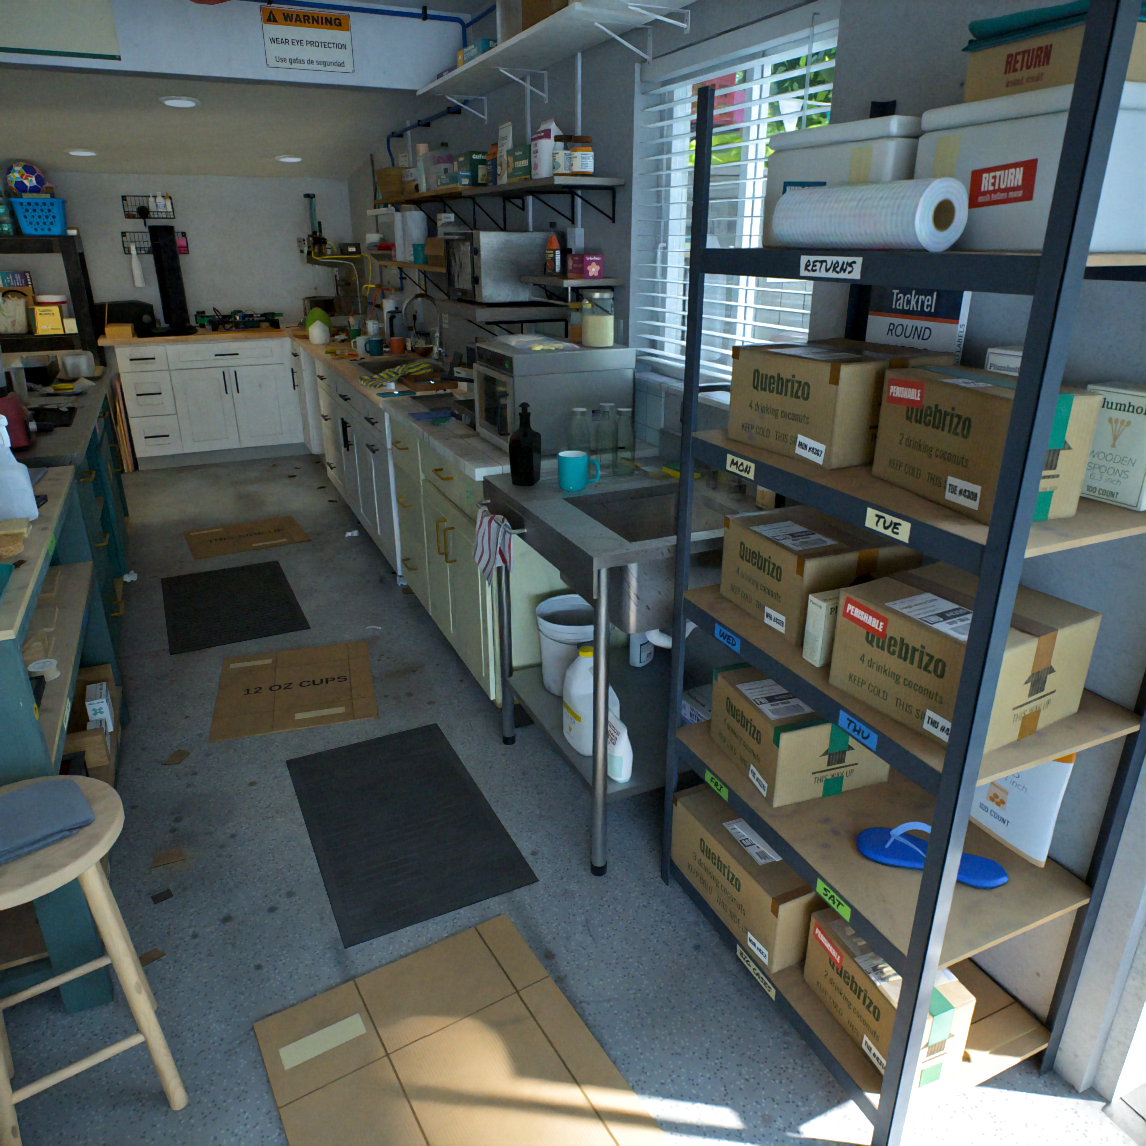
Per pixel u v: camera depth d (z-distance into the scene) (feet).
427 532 10.594
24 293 18.312
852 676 4.748
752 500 7.319
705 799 6.715
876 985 5.084
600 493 7.543
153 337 18.657
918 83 5.299
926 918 4.327
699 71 7.845
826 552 5.233
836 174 4.635
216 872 7.255
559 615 8.739
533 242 9.989
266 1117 5.236
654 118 8.494
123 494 15.083
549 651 8.258
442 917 6.772
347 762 8.740
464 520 8.984
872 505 4.235
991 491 3.860
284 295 21.348
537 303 10.674
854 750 5.770
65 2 10.046
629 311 9.096
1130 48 2.904
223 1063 5.579
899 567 5.442
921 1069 5.041
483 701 9.915
